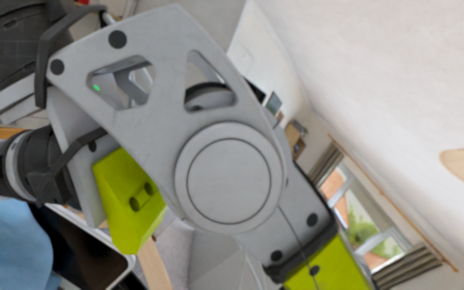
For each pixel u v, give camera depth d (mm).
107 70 102
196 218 65
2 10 75
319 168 1198
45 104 88
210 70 74
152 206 108
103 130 93
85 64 64
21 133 161
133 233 103
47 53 68
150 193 112
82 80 68
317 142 1177
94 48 58
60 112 88
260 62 1005
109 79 103
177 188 65
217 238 1297
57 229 378
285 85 1067
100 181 103
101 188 105
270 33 664
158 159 67
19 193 165
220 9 449
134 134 68
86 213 110
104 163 102
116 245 119
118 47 53
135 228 100
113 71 108
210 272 1186
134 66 102
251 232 58
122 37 50
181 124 55
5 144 162
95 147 103
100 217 112
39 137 126
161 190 79
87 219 112
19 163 142
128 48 52
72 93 74
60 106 88
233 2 353
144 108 61
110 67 101
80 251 373
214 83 67
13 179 155
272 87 1181
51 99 85
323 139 1026
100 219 112
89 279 395
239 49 1000
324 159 1071
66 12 75
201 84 72
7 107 107
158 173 70
